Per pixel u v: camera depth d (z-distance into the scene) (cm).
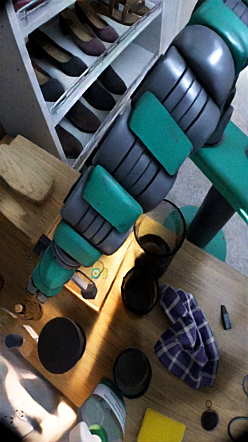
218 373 43.1
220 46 18.7
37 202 42.8
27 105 52.2
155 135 19.5
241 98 220.6
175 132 19.7
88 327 47.9
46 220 45.3
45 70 63.1
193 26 19.5
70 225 24.9
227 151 76.2
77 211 22.2
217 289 50.8
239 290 50.5
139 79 100.5
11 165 46.5
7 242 56.9
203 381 42.3
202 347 41.4
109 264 53.6
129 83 98.3
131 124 19.0
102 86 94.9
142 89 19.3
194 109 19.5
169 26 161.0
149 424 38.2
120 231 23.0
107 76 91.1
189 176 176.5
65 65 61.5
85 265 26.5
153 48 107.9
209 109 20.1
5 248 56.2
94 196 21.3
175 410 40.4
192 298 47.6
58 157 66.2
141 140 19.4
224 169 72.8
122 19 76.7
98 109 89.3
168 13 148.7
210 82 19.2
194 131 20.3
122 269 53.4
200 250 55.1
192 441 37.4
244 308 48.6
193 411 40.1
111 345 46.3
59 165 51.5
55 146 61.4
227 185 71.6
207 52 18.5
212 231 109.5
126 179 21.0
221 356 44.5
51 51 63.1
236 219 159.2
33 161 46.7
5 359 40.8
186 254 54.7
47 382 45.3
